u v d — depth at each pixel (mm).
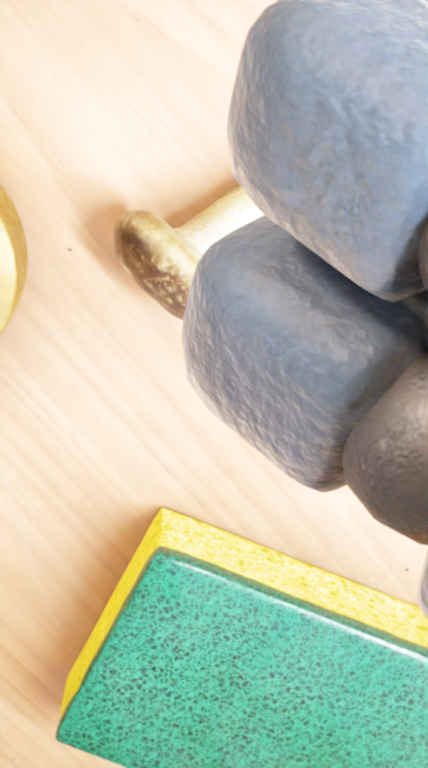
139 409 434
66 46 396
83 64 398
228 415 103
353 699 430
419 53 81
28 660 467
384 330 94
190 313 103
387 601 447
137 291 421
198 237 394
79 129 404
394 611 443
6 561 454
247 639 424
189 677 429
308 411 96
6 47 397
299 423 97
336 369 93
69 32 395
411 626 439
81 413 435
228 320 98
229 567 424
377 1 84
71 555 452
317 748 436
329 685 429
